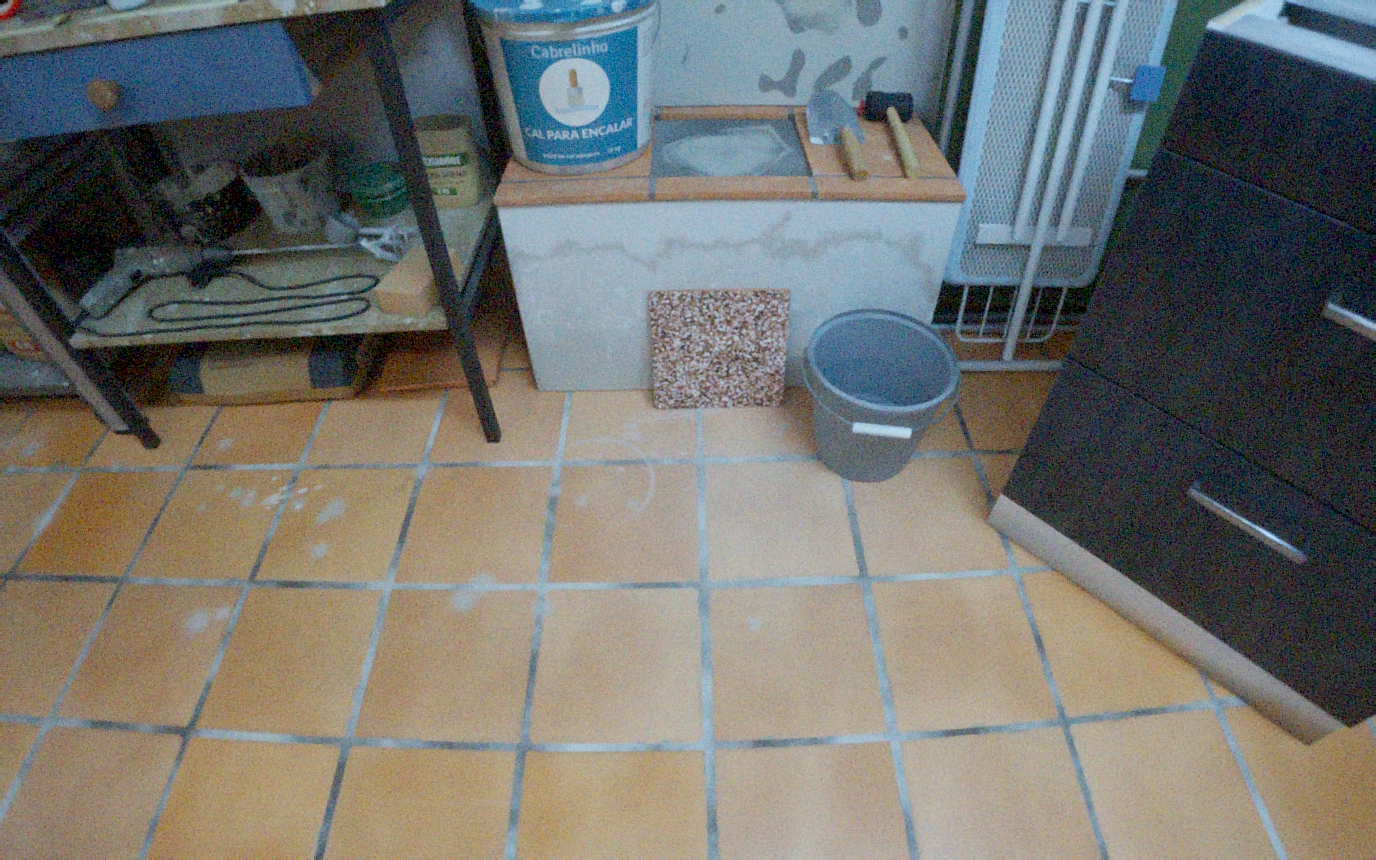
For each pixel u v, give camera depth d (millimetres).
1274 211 606
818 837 842
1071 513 1001
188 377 1306
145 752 888
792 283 1222
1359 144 526
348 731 929
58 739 891
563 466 1270
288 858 806
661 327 1258
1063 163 1156
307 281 1171
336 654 1009
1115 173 1200
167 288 1172
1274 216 608
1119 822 836
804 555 1139
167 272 1174
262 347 1335
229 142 1327
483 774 894
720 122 1298
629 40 989
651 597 1087
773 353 1297
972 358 1473
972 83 1163
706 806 872
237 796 856
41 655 982
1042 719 939
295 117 1302
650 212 1111
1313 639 789
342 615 1055
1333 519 703
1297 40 555
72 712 921
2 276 1021
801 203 1106
